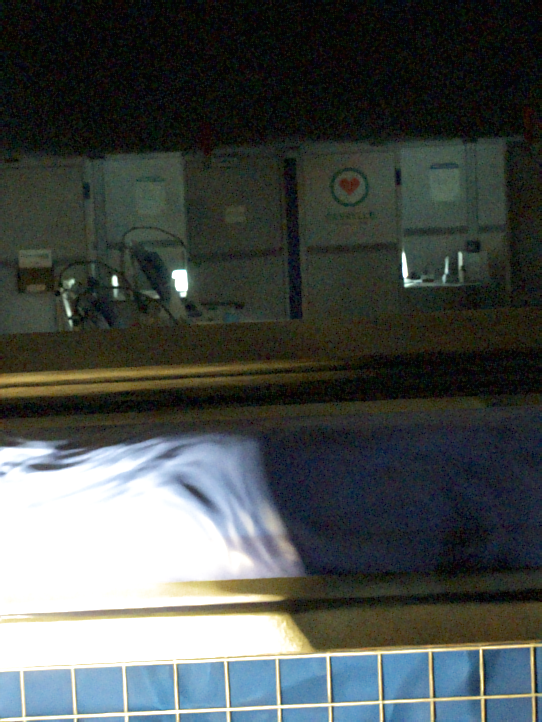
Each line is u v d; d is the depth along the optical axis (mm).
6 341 1610
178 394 1396
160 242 14872
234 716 1975
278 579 1253
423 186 14852
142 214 14851
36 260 13387
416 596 1221
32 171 13324
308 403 1399
